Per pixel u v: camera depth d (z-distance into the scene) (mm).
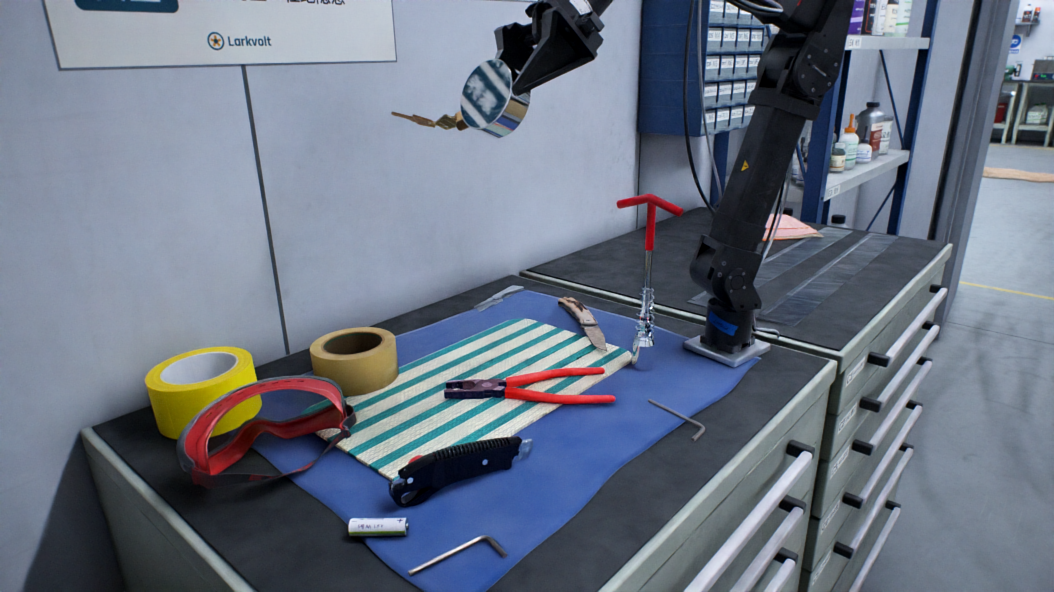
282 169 871
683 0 1331
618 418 749
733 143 1868
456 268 1152
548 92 1233
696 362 883
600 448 694
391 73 966
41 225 685
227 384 721
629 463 671
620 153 1455
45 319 706
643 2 1387
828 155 1614
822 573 1133
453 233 1128
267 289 892
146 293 777
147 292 777
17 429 708
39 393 716
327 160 918
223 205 823
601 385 826
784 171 819
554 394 776
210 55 772
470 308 1083
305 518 597
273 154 857
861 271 1238
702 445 700
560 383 823
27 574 746
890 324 1110
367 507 608
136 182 743
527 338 954
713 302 898
